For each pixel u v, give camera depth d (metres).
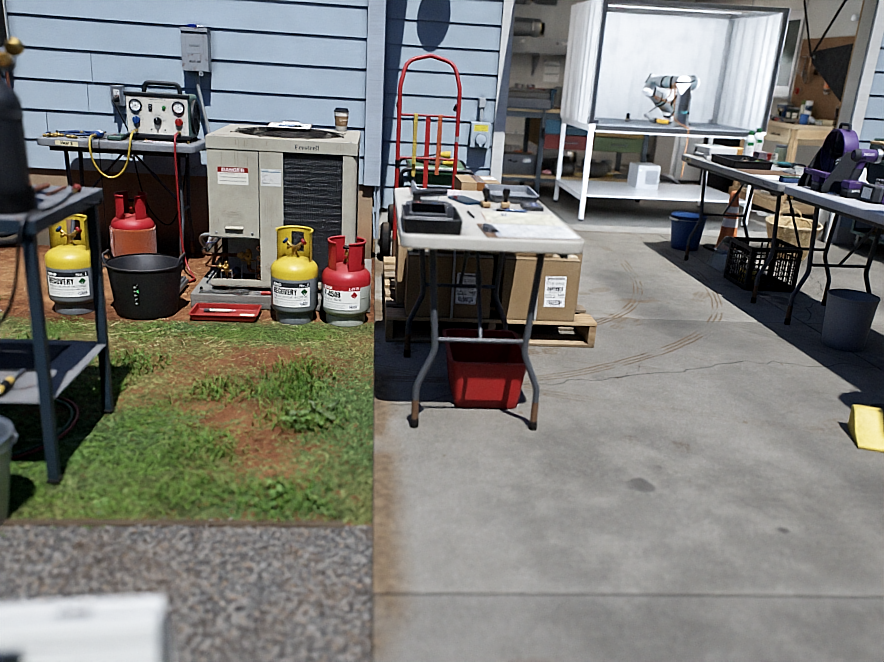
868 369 3.800
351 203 4.094
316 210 4.105
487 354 3.411
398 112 4.962
